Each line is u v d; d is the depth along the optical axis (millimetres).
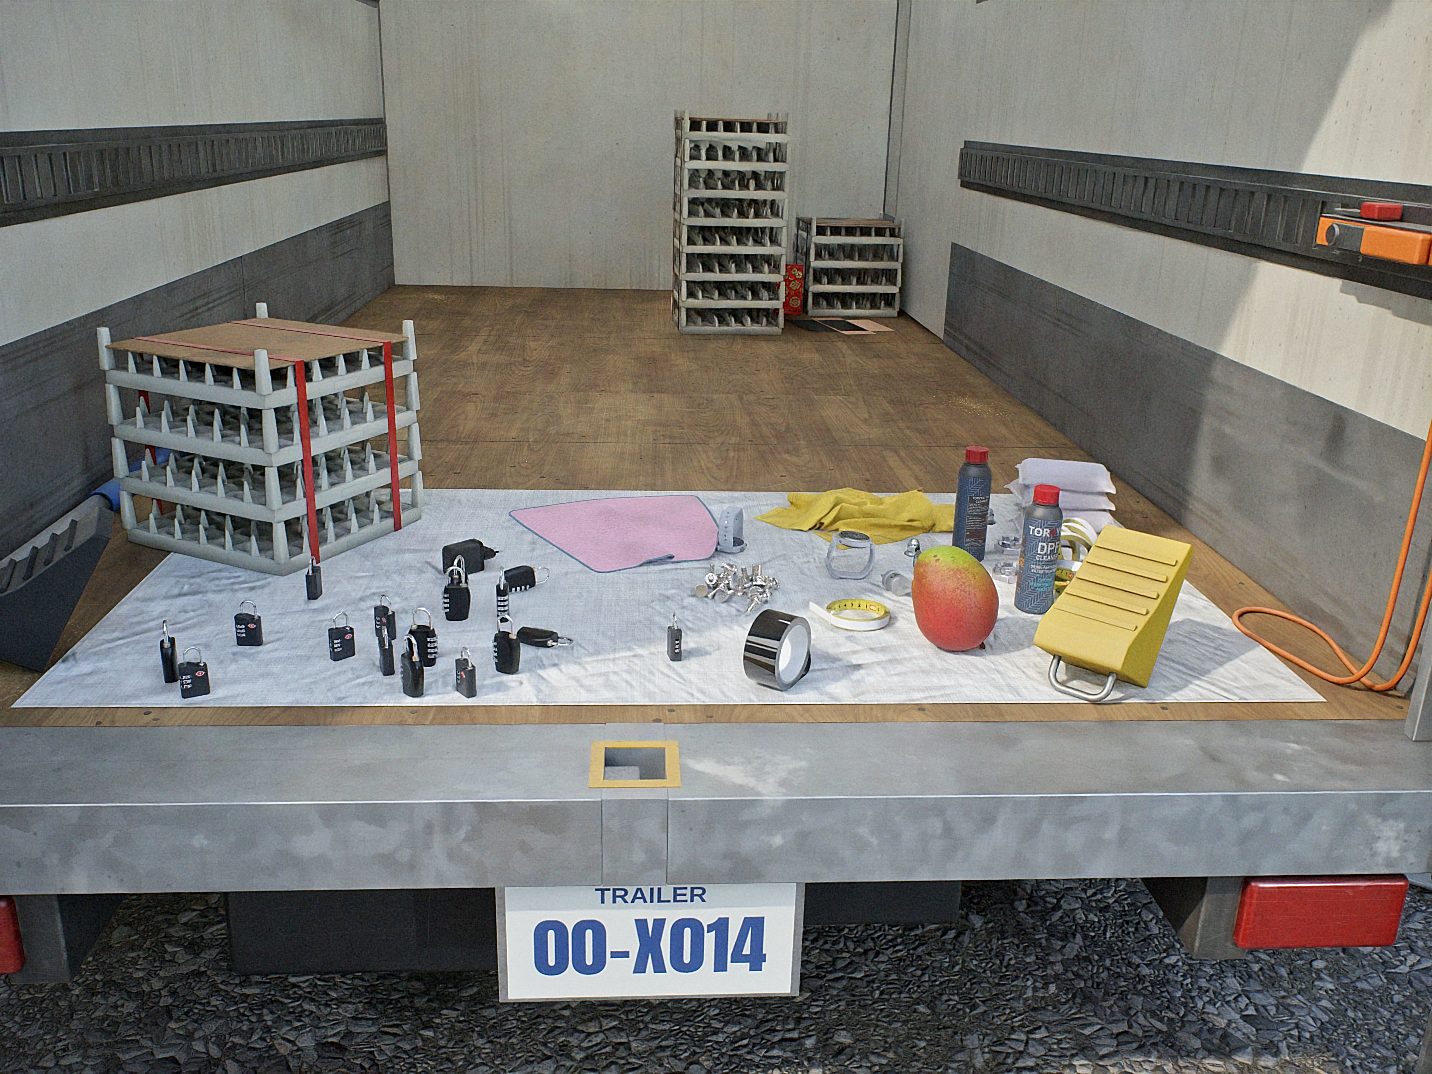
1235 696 1479
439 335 3622
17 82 1790
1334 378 1654
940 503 2184
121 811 1190
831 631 1629
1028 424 2782
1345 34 1633
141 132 2233
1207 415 2013
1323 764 1332
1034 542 1673
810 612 1689
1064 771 1301
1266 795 1274
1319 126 1694
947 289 3685
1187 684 1507
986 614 1536
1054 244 2759
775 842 1251
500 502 2114
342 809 1206
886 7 4411
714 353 3482
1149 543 1511
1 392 1743
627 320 3978
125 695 1396
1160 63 2207
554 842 1234
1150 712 1438
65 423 1940
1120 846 1281
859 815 1248
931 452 2524
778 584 1753
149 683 1426
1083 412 2567
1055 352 2739
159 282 2330
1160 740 1373
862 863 1267
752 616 1669
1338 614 1636
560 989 1322
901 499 2032
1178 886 1397
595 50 4390
